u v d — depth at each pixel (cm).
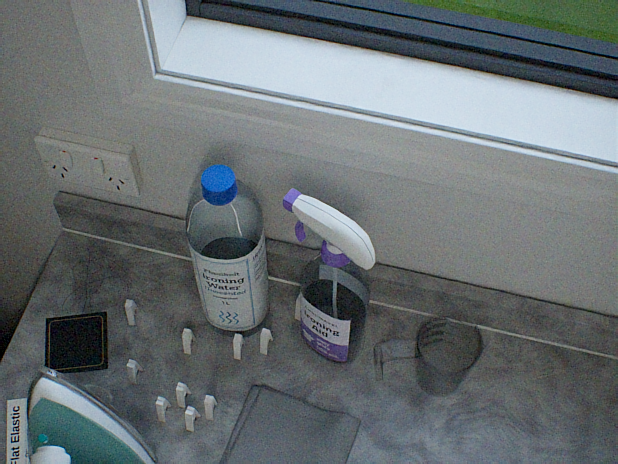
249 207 92.9
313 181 92.3
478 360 101.6
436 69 82.9
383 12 85.1
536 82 82.0
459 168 81.2
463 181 82.5
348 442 95.0
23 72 89.8
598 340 99.3
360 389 99.9
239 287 92.8
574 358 101.5
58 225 116.5
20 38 85.2
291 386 100.3
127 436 83.0
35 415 74.1
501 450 95.8
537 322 99.6
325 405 99.0
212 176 82.8
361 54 84.1
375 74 82.7
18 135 100.4
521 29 83.7
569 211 81.9
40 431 77.4
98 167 96.3
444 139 79.5
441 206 89.9
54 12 80.7
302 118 82.1
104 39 79.3
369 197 92.0
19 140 101.2
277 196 96.5
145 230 106.4
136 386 100.5
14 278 135.6
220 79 82.6
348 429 95.4
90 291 107.1
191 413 94.8
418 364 95.1
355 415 98.3
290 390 100.0
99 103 87.8
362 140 82.1
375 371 96.6
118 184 98.9
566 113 79.9
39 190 109.9
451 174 82.1
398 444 96.4
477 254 95.4
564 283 95.5
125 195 105.2
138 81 83.9
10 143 102.3
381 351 102.4
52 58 86.6
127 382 100.7
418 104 80.7
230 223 96.6
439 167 81.8
